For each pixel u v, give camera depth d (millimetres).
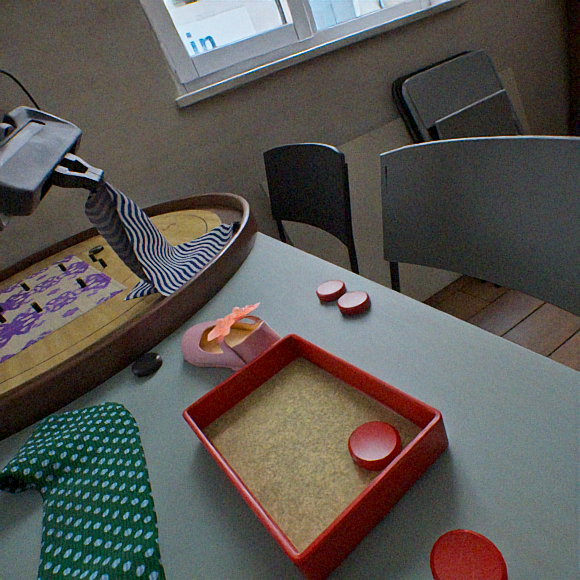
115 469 297
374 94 1371
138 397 374
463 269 603
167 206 995
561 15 1659
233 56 1216
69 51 947
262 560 208
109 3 951
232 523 232
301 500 224
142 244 508
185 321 474
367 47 1300
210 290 504
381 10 1410
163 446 307
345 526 186
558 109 1847
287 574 198
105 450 317
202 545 226
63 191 1040
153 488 274
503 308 1354
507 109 1430
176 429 318
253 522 228
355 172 1352
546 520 180
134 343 431
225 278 530
